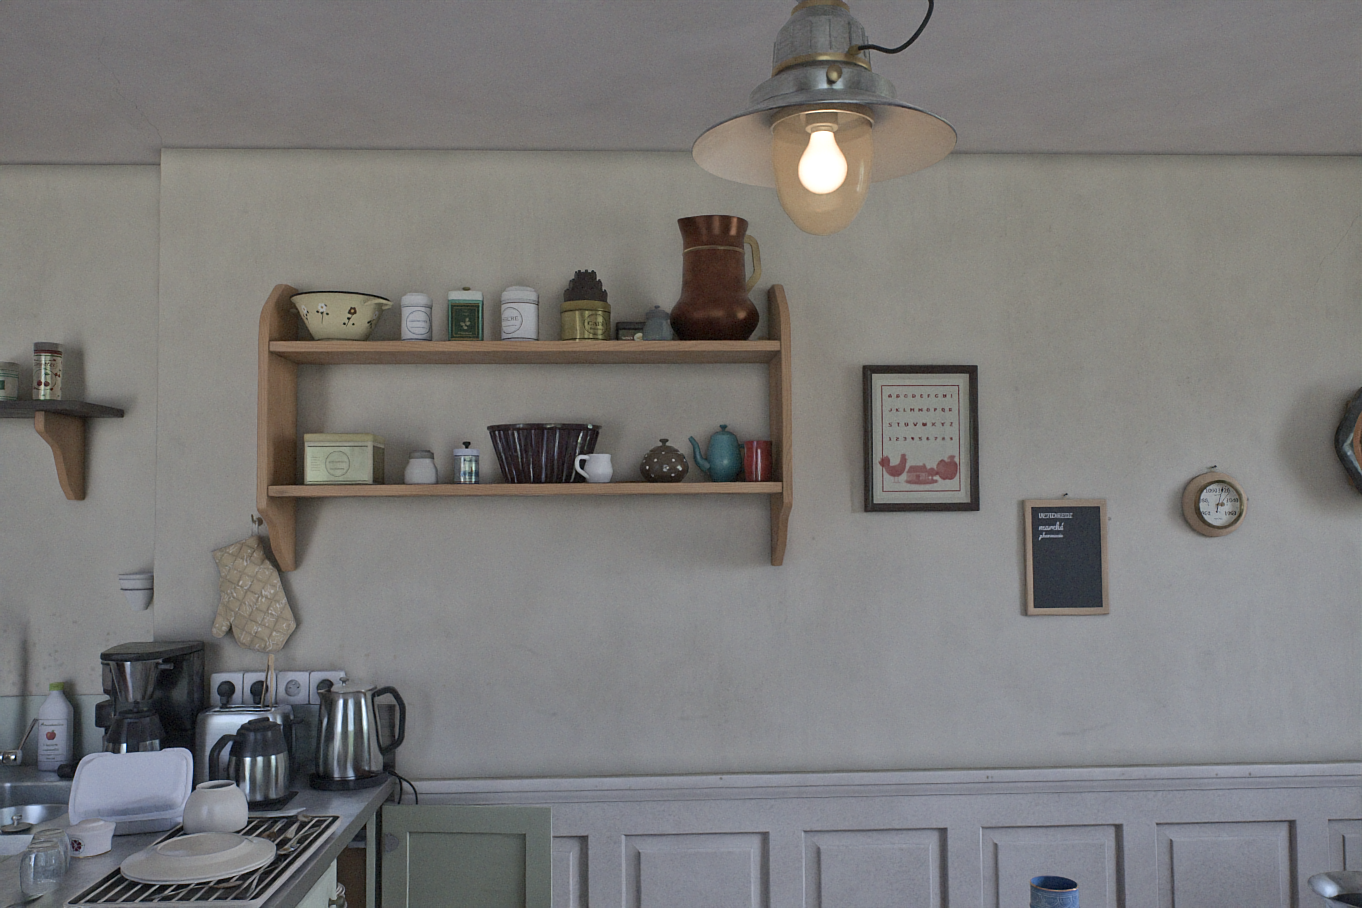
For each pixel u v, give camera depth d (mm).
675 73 2388
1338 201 2981
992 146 2885
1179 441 2927
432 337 2851
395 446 2833
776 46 1404
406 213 2865
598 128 2725
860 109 1354
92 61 2299
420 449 2835
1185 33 2209
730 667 2842
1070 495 2906
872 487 2868
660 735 2825
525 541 2835
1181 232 2956
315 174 2859
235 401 2820
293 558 2783
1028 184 2944
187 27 2144
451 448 2839
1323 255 2971
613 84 2446
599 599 2836
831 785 2803
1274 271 2963
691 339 2718
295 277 2843
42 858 2095
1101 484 2911
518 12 2092
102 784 2246
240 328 2830
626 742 2820
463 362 2816
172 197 2839
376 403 2836
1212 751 2888
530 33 2183
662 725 2827
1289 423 2943
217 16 2098
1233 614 2909
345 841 2281
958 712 2863
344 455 2616
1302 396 2948
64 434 2826
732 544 2859
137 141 2790
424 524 2826
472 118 2649
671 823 2793
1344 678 2914
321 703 2651
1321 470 2940
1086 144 2875
